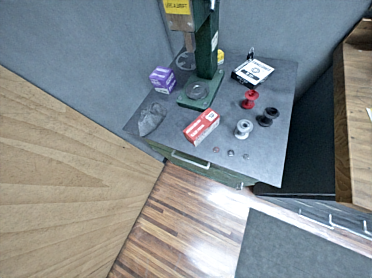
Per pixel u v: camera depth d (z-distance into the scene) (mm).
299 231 954
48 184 440
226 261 924
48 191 446
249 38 612
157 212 1108
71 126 449
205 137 480
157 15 646
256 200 1073
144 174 989
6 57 295
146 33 620
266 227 984
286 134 453
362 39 461
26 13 301
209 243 979
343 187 298
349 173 295
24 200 396
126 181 817
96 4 414
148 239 1029
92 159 559
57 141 426
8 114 318
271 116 415
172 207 1113
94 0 406
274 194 691
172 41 776
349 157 308
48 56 354
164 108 536
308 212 704
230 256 933
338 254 879
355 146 315
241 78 558
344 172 307
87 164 545
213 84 555
